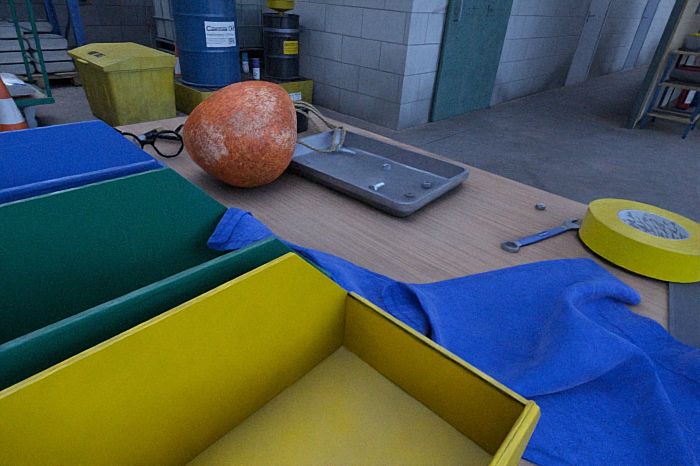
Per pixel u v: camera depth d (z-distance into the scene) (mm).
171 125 885
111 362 194
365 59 3907
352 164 748
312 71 4463
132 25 5911
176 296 243
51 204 316
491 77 4710
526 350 367
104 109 3435
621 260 493
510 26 4679
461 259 499
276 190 636
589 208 544
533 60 5473
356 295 330
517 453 215
